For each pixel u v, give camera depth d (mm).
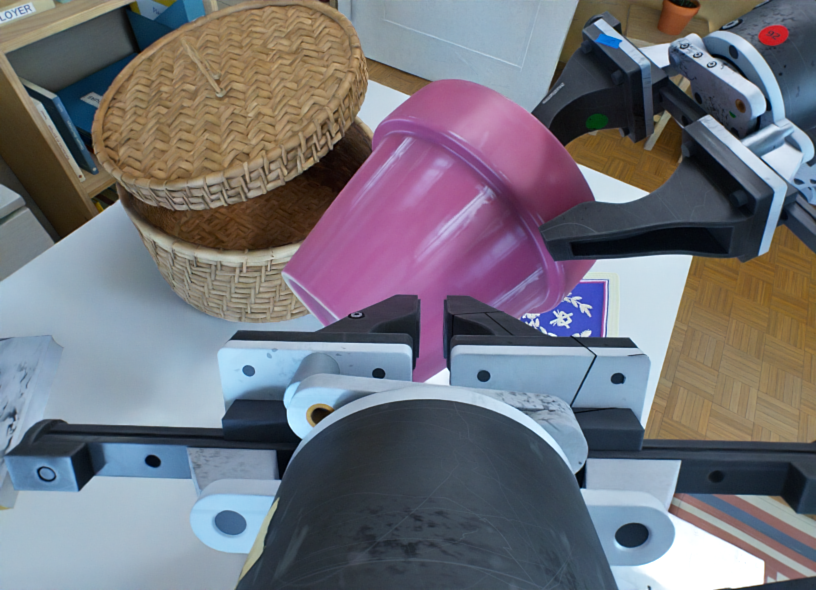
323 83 460
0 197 847
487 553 53
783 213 184
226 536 92
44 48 1214
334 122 442
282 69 482
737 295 1723
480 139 218
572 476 82
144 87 516
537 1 1877
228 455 103
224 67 505
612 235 197
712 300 1698
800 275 1811
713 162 181
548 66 2035
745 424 1426
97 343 573
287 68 482
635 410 110
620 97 229
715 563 758
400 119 242
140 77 528
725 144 179
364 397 85
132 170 447
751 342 1606
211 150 442
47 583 432
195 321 603
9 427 481
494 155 216
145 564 447
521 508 61
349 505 61
